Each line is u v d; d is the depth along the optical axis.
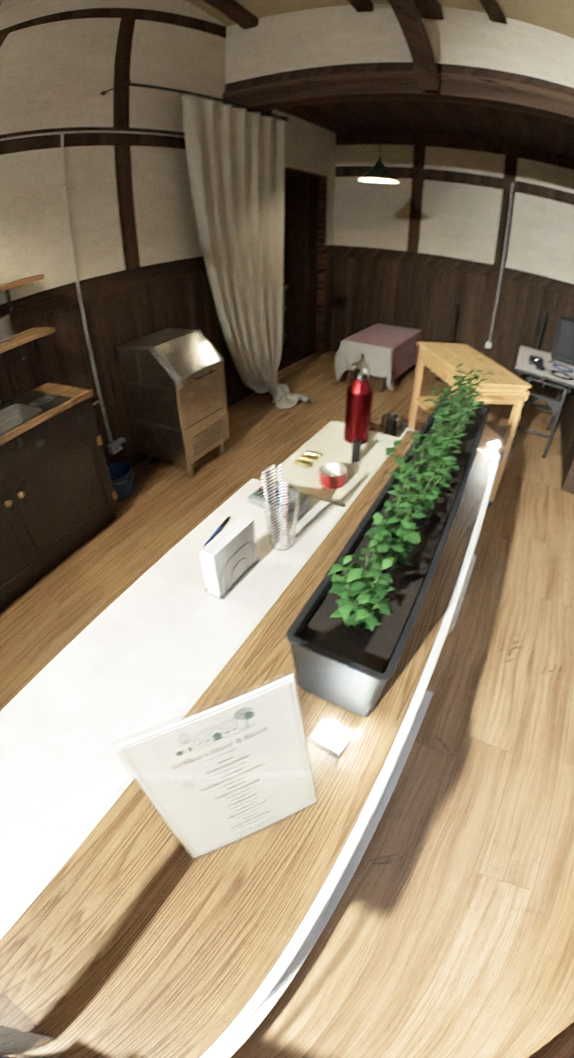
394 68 1.648
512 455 3.345
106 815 0.565
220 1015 0.338
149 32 1.296
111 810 0.572
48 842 0.520
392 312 4.773
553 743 1.495
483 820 1.290
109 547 2.436
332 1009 0.807
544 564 2.327
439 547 0.805
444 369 2.454
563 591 2.156
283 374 4.702
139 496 2.840
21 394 2.102
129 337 2.656
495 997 0.757
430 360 2.619
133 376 2.643
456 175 3.392
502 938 0.938
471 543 1.075
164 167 2.206
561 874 1.078
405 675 0.780
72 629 1.961
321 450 1.523
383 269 4.489
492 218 3.521
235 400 4.056
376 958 0.946
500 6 0.676
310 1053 0.662
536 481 3.039
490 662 1.830
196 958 0.407
